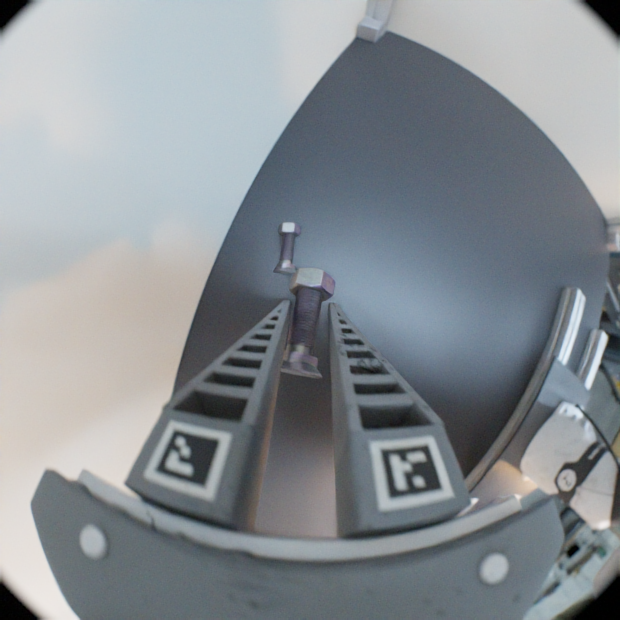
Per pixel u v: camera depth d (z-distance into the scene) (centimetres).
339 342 8.3
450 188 24.7
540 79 12.1
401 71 22.5
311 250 26.1
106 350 12.8
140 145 8.5
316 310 12.0
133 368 17.2
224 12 5.5
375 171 24.9
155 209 12.8
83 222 7.5
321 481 29.5
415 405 5.3
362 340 8.5
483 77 20.8
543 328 26.1
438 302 26.3
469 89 22.1
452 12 10.8
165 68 6.2
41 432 6.4
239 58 9.9
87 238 8.2
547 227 24.3
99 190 7.6
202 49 7.0
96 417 12.6
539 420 23.1
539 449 21.2
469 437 28.4
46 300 6.6
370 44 21.8
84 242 8.1
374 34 19.6
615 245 20.3
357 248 26.0
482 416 27.9
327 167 25.0
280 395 28.0
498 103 21.9
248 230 26.0
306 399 28.0
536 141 22.3
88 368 11.1
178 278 20.1
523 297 25.8
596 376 104.9
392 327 26.8
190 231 18.5
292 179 25.3
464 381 27.3
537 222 24.4
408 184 24.9
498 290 25.9
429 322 26.6
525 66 12.1
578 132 14.3
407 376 27.4
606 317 72.4
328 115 24.1
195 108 10.4
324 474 29.4
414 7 13.2
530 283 25.5
